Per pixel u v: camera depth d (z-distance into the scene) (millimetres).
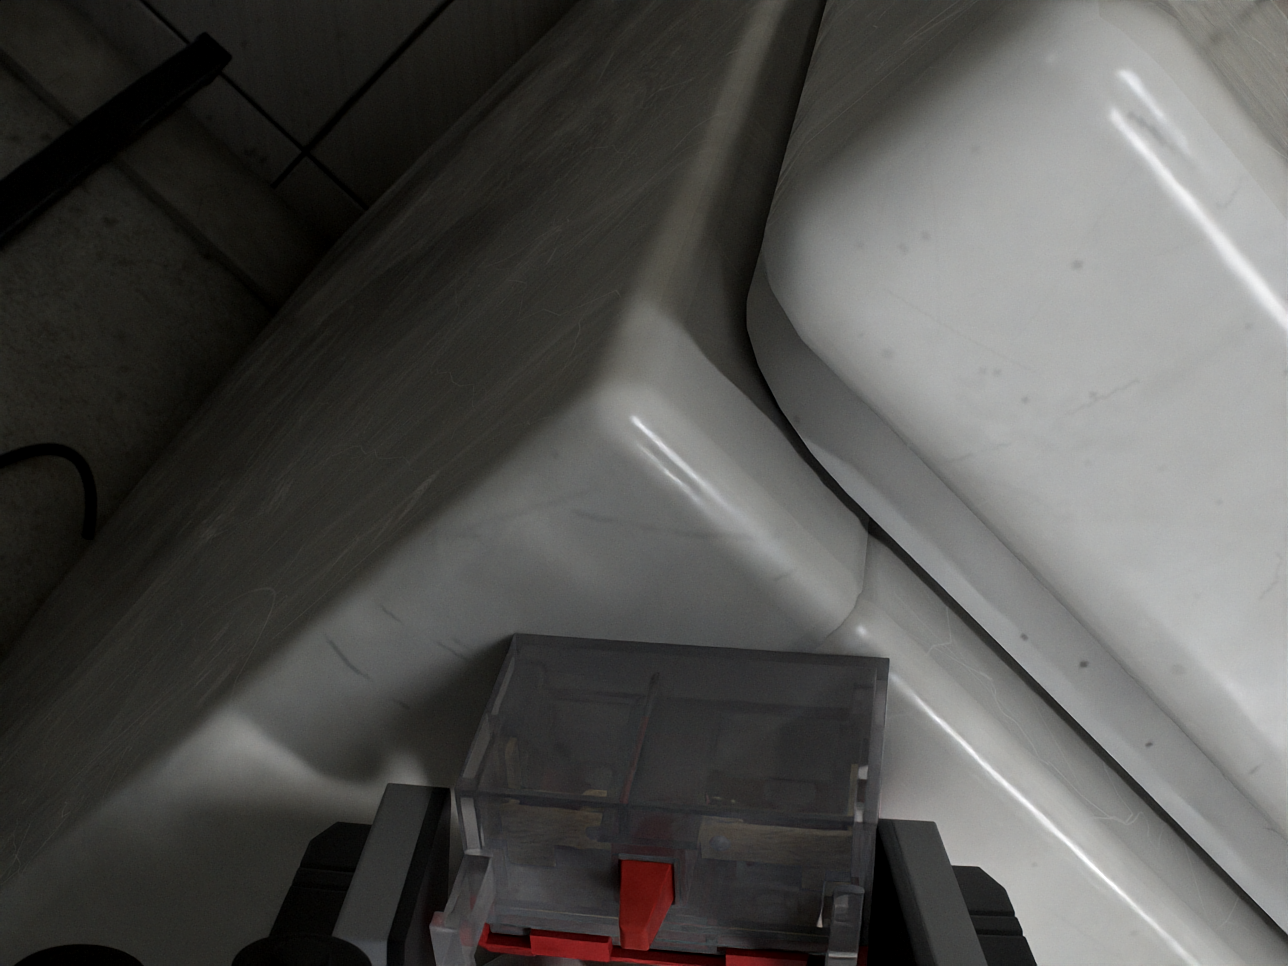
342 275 695
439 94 1036
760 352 188
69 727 306
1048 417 163
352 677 191
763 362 187
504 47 1012
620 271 202
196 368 940
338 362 408
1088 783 195
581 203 276
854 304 160
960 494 174
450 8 1003
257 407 517
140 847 215
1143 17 147
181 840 212
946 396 164
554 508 174
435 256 414
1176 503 166
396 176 1072
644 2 524
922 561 189
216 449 526
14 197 806
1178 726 187
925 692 180
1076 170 148
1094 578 173
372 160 1069
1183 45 149
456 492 181
